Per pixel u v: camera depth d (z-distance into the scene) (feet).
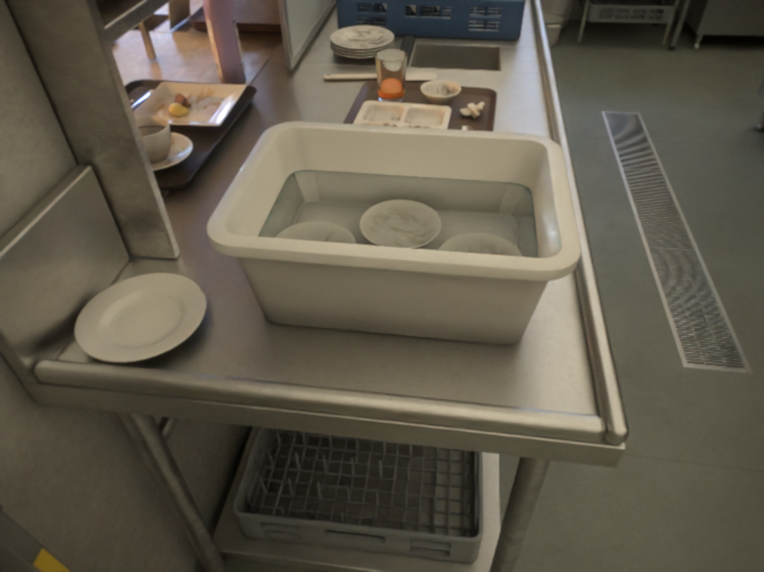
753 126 9.641
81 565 2.756
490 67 5.004
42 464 2.418
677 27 11.890
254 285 2.288
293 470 4.241
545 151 2.538
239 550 3.855
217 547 3.872
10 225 2.132
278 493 4.096
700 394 5.574
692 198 8.082
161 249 2.755
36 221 2.161
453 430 2.070
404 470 4.276
